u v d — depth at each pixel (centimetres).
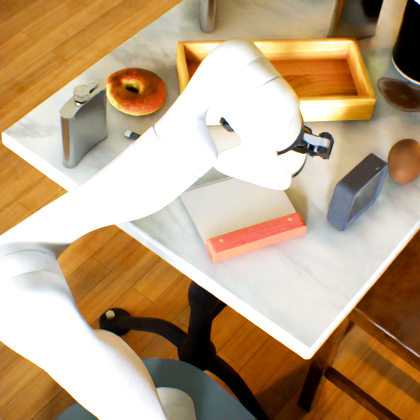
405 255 169.6
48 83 254.3
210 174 143.8
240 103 88.8
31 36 265.7
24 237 96.5
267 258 134.8
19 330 93.2
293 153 122.8
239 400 190.3
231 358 206.0
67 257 219.3
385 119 154.1
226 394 167.3
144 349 205.7
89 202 93.8
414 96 158.1
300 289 131.9
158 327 193.7
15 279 92.8
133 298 213.7
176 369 169.7
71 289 213.9
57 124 147.8
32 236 96.7
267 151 106.3
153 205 92.8
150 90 149.7
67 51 262.8
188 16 166.4
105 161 143.8
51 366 100.7
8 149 238.6
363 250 137.0
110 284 215.6
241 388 188.0
